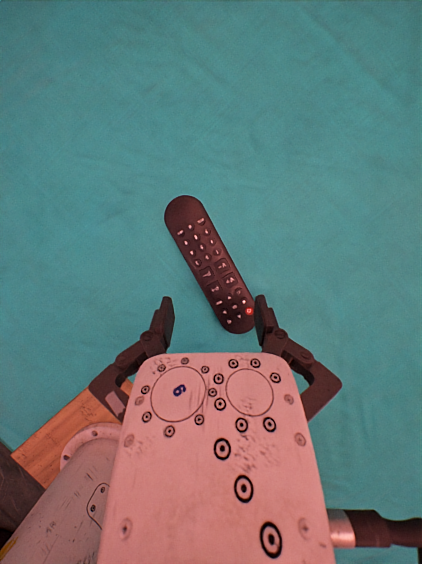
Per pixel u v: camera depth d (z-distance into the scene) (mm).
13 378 291
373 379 280
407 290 266
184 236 244
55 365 288
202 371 122
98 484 223
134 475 87
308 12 233
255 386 115
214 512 76
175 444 94
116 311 277
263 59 240
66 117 251
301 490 83
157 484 84
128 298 275
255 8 234
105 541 75
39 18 240
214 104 246
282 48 238
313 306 270
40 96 249
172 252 267
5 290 277
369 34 235
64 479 224
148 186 258
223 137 250
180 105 247
